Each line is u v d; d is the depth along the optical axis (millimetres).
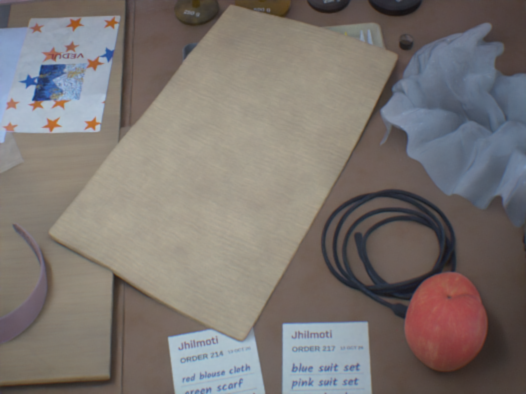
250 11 1416
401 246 1129
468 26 1390
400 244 1131
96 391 1023
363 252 1108
